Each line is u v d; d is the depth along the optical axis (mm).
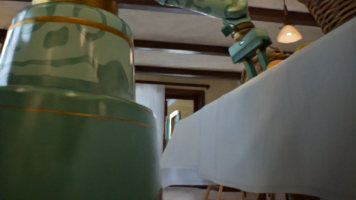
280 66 441
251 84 534
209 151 718
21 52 347
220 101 682
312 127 350
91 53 348
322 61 339
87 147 280
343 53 304
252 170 478
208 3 832
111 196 271
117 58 370
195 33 5289
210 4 832
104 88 341
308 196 576
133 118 323
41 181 256
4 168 261
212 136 706
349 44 296
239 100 575
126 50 391
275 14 4236
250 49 778
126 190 283
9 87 302
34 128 277
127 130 310
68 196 255
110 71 355
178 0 836
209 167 705
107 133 295
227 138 614
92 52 349
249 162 494
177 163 1034
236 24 818
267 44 772
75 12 362
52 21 355
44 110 285
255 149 476
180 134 1059
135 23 5074
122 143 300
